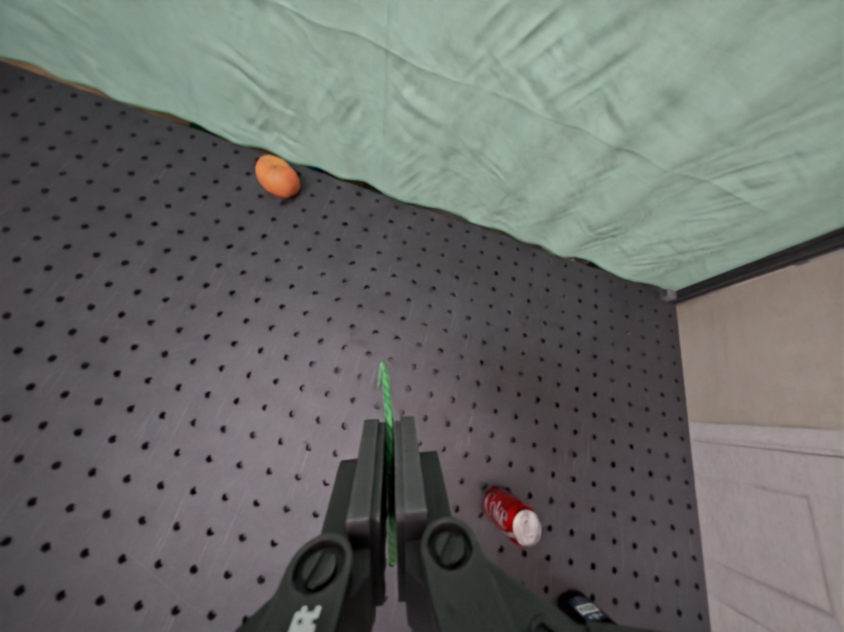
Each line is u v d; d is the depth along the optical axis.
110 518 0.416
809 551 0.763
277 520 0.458
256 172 0.590
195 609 0.405
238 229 0.601
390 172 0.647
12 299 0.474
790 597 0.767
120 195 0.568
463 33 0.390
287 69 0.492
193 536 0.429
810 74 0.351
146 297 0.519
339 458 0.505
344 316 0.590
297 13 0.415
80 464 0.427
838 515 0.732
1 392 0.434
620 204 0.581
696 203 0.557
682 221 0.597
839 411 0.784
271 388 0.517
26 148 0.557
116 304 0.505
